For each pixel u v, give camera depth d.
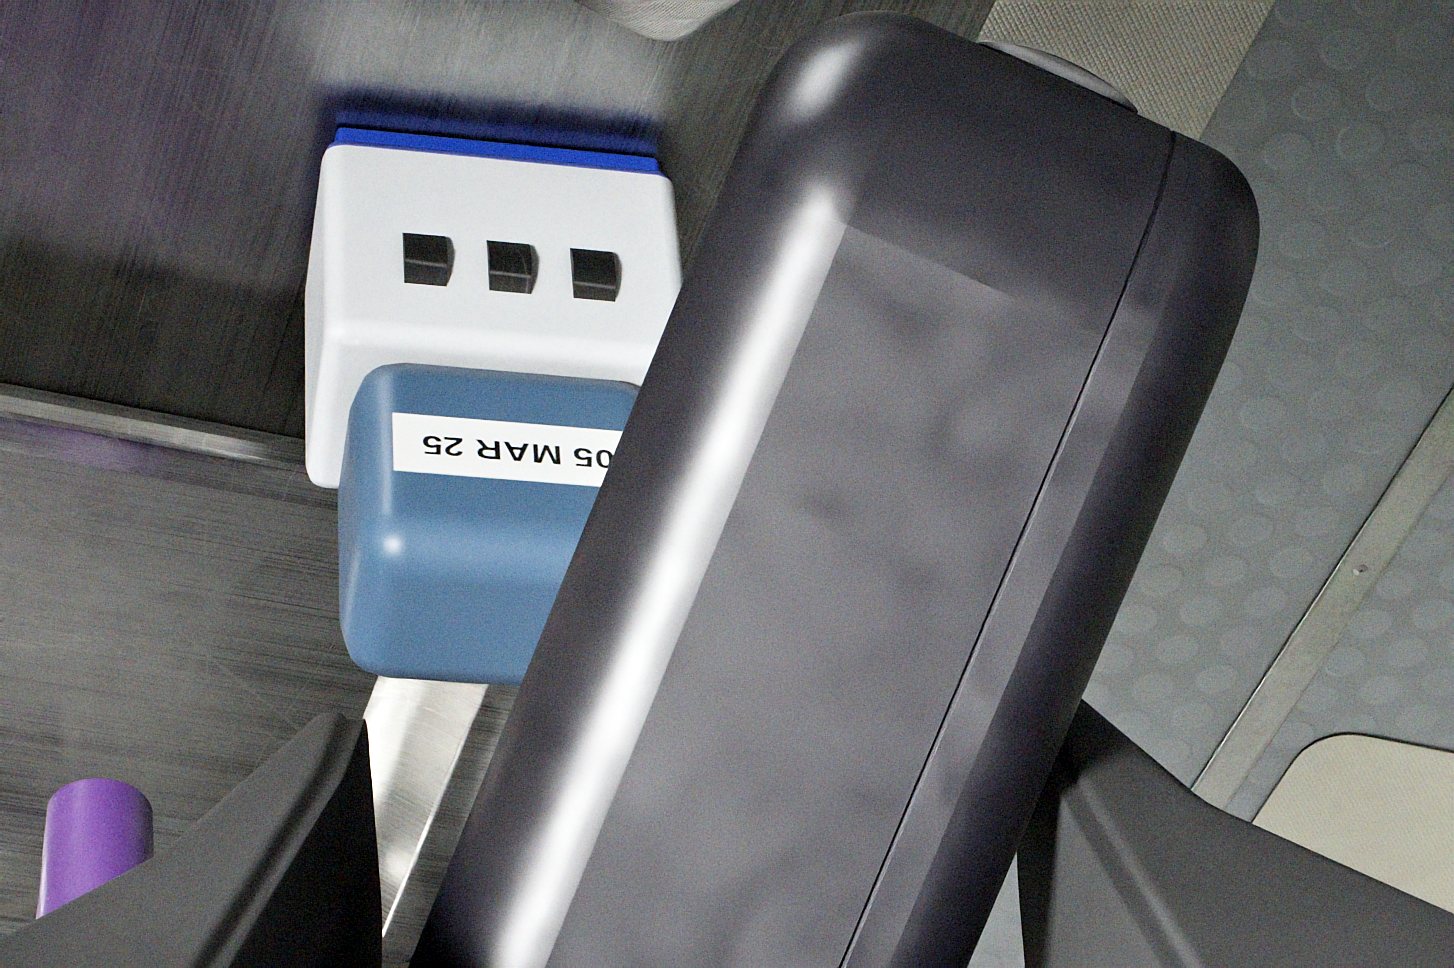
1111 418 0.172
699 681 0.173
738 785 0.174
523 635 0.505
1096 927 0.172
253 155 0.542
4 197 0.542
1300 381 1.927
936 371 0.171
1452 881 2.273
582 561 0.175
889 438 0.172
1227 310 0.173
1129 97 1.764
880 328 0.171
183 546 0.597
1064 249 0.171
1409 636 2.094
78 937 0.162
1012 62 0.177
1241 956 0.154
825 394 0.171
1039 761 0.176
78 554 0.596
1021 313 0.171
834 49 0.173
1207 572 2.034
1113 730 0.191
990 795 0.175
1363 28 1.749
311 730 0.196
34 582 0.600
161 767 0.638
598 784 0.174
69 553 0.596
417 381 0.508
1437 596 2.070
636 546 0.173
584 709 0.174
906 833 0.175
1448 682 2.129
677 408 0.172
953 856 0.175
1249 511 2.000
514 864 0.175
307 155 0.543
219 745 0.636
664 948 0.175
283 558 0.602
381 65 0.531
